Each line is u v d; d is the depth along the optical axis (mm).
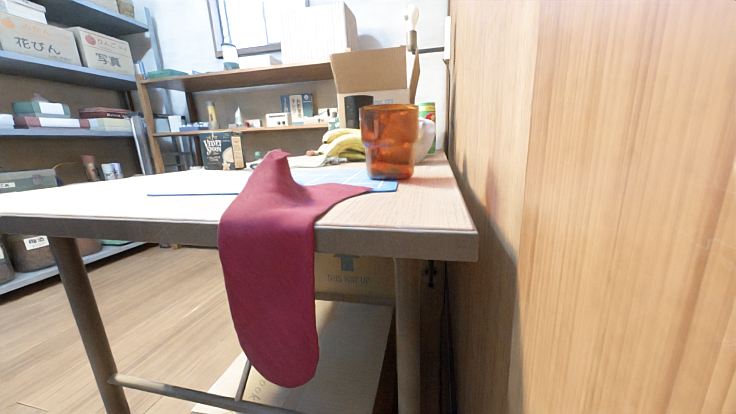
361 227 176
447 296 1269
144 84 1902
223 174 525
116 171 2012
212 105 1912
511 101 226
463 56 689
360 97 837
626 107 64
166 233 213
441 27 1766
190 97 2255
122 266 1885
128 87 2216
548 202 109
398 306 284
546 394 108
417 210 204
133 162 2477
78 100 2094
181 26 2172
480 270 375
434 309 1280
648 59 58
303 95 1991
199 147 2346
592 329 77
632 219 62
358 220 184
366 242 175
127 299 1465
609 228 70
